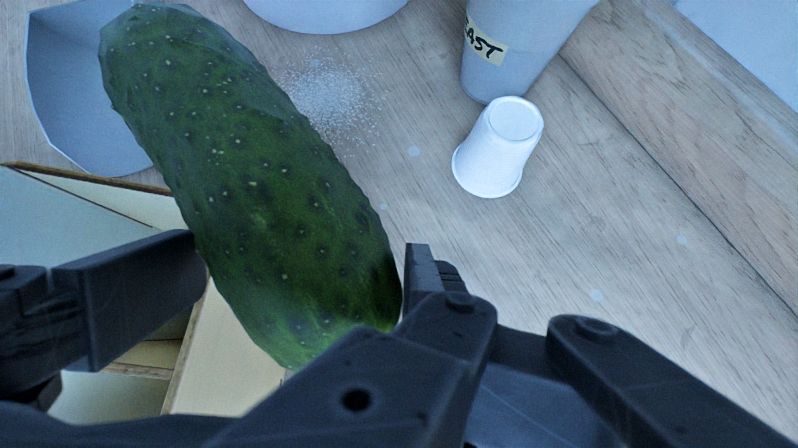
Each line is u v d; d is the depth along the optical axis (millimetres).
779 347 254
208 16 387
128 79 90
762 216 253
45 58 308
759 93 232
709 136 262
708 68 244
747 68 244
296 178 75
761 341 256
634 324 261
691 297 268
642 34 275
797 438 233
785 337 257
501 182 281
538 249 283
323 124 331
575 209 297
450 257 281
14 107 339
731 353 253
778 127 223
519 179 307
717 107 249
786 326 260
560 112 336
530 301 267
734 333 258
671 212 295
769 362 251
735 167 255
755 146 238
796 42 216
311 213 72
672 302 267
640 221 292
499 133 239
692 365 250
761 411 239
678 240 286
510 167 261
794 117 225
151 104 85
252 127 79
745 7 231
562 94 344
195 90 82
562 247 284
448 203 299
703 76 249
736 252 282
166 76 85
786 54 222
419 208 297
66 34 332
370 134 326
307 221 71
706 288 271
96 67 346
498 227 291
